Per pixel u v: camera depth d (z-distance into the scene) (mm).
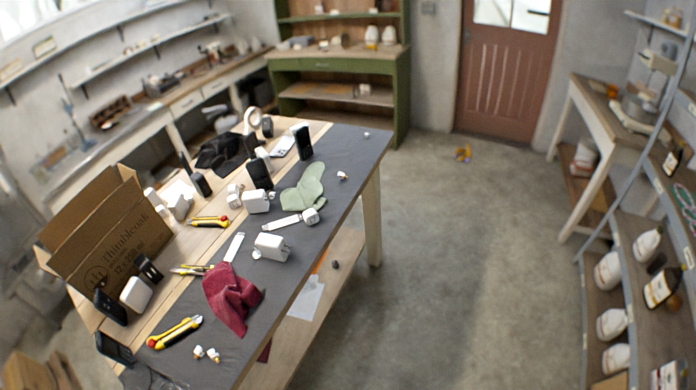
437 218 1846
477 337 1192
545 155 2250
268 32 2739
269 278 635
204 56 2640
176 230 783
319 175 920
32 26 949
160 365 450
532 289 1330
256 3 2535
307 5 2341
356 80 2700
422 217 1868
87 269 487
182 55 2381
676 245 765
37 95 1161
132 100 2001
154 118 1746
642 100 994
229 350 493
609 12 1236
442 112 2534
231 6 2669
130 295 521
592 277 1155
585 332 959
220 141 1029
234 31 2902
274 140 1139
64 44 1248
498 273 1456
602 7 1247
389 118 2769
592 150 1610
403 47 2063
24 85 1031
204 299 592
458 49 2126
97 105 1700
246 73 2516
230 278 609
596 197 1495
